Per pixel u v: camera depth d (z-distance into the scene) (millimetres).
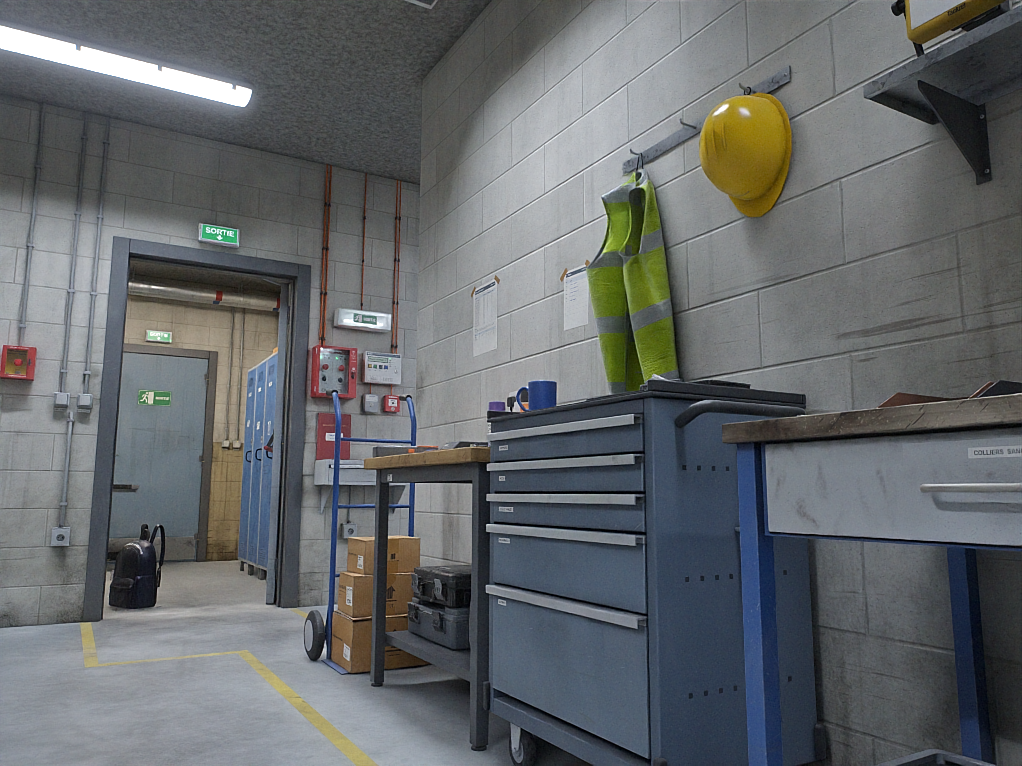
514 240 3048
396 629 3045
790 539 1677
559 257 2749
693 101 2191
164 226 4547
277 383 4948
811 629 1675
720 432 1611
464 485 3270
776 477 1116
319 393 4767
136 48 3769
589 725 1619
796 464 1087
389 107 4336
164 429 7666
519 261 3000
